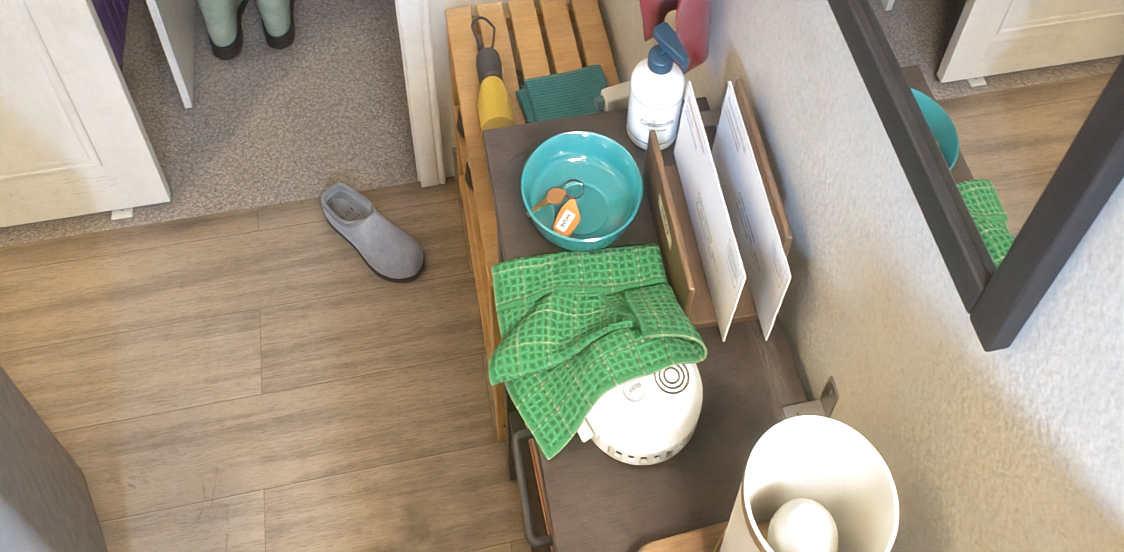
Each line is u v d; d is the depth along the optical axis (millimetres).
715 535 919
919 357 807
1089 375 597
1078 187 553
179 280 2028
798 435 801
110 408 1873
